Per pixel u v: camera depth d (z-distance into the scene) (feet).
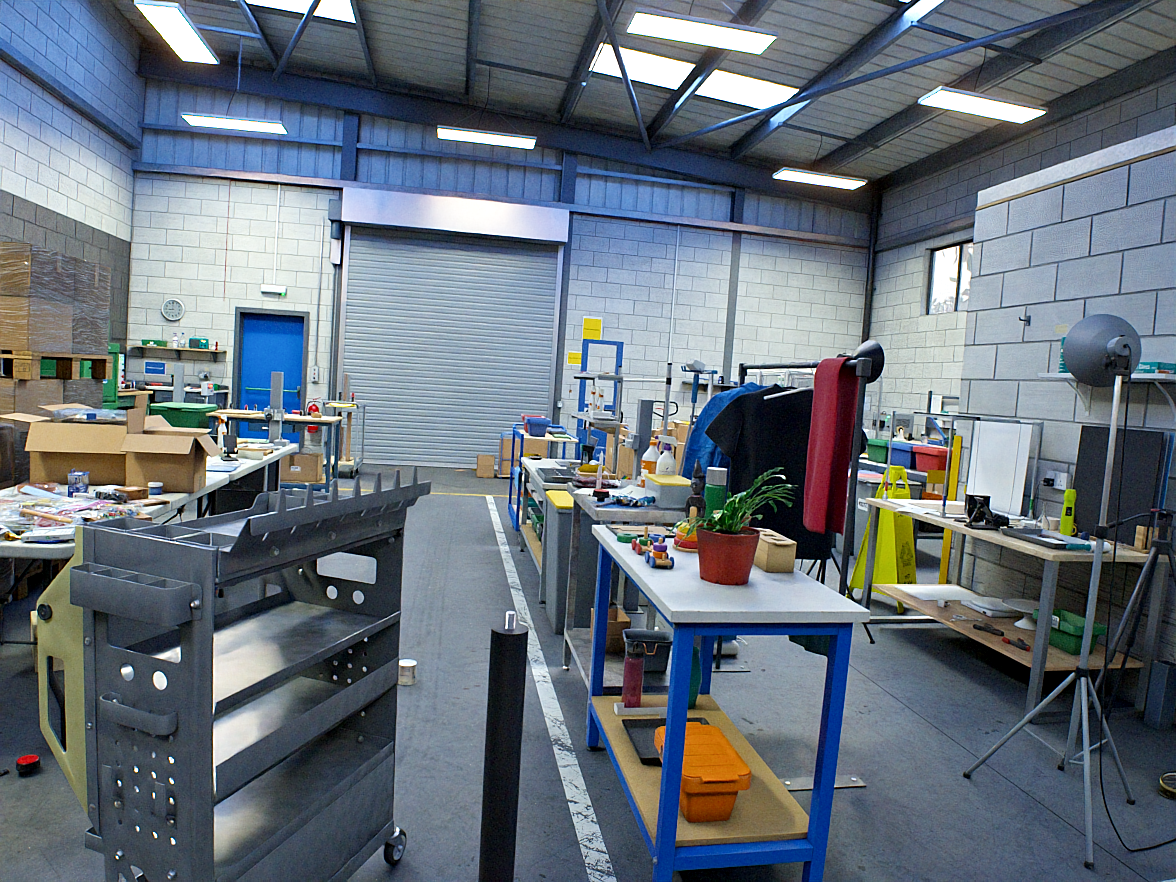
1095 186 12.764
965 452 15.976
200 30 31.359
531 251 36.430
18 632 11.284
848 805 8.210
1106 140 25.042
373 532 5.841
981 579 15.235
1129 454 11.297
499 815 2.089
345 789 5.764
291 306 34.792
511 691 2.066
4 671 9.847
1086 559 10.449
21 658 10.334
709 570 6.695
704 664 9.310
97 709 4.619
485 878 2.111
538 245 36.467
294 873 5.197
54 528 7.949
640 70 30.963
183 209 33.545
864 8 23.159
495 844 2.095
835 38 25.344
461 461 36.665
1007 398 14.784
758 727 10.111
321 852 5.503
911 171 36.368
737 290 38.699
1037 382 13.999
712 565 6.664
